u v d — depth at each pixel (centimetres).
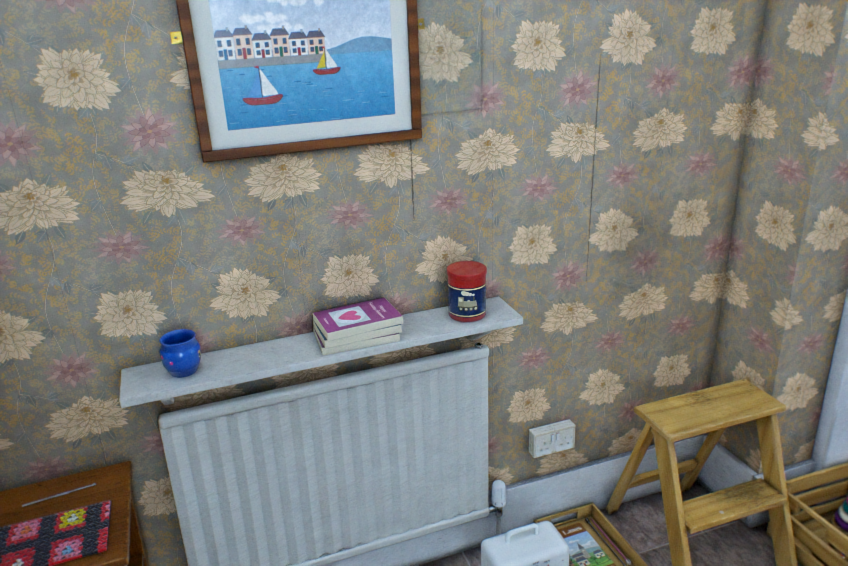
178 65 149.9
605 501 242.0
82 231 155.1
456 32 167.8
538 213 193.8
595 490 238.4
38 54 140.8
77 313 161.1
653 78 191.0
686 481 246.0
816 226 196.7
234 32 150.3
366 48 160.8
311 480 191.7
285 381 185.5
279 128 160.6
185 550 186.3
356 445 192.8
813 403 224.2
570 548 226.3
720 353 234.5
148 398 158.3
